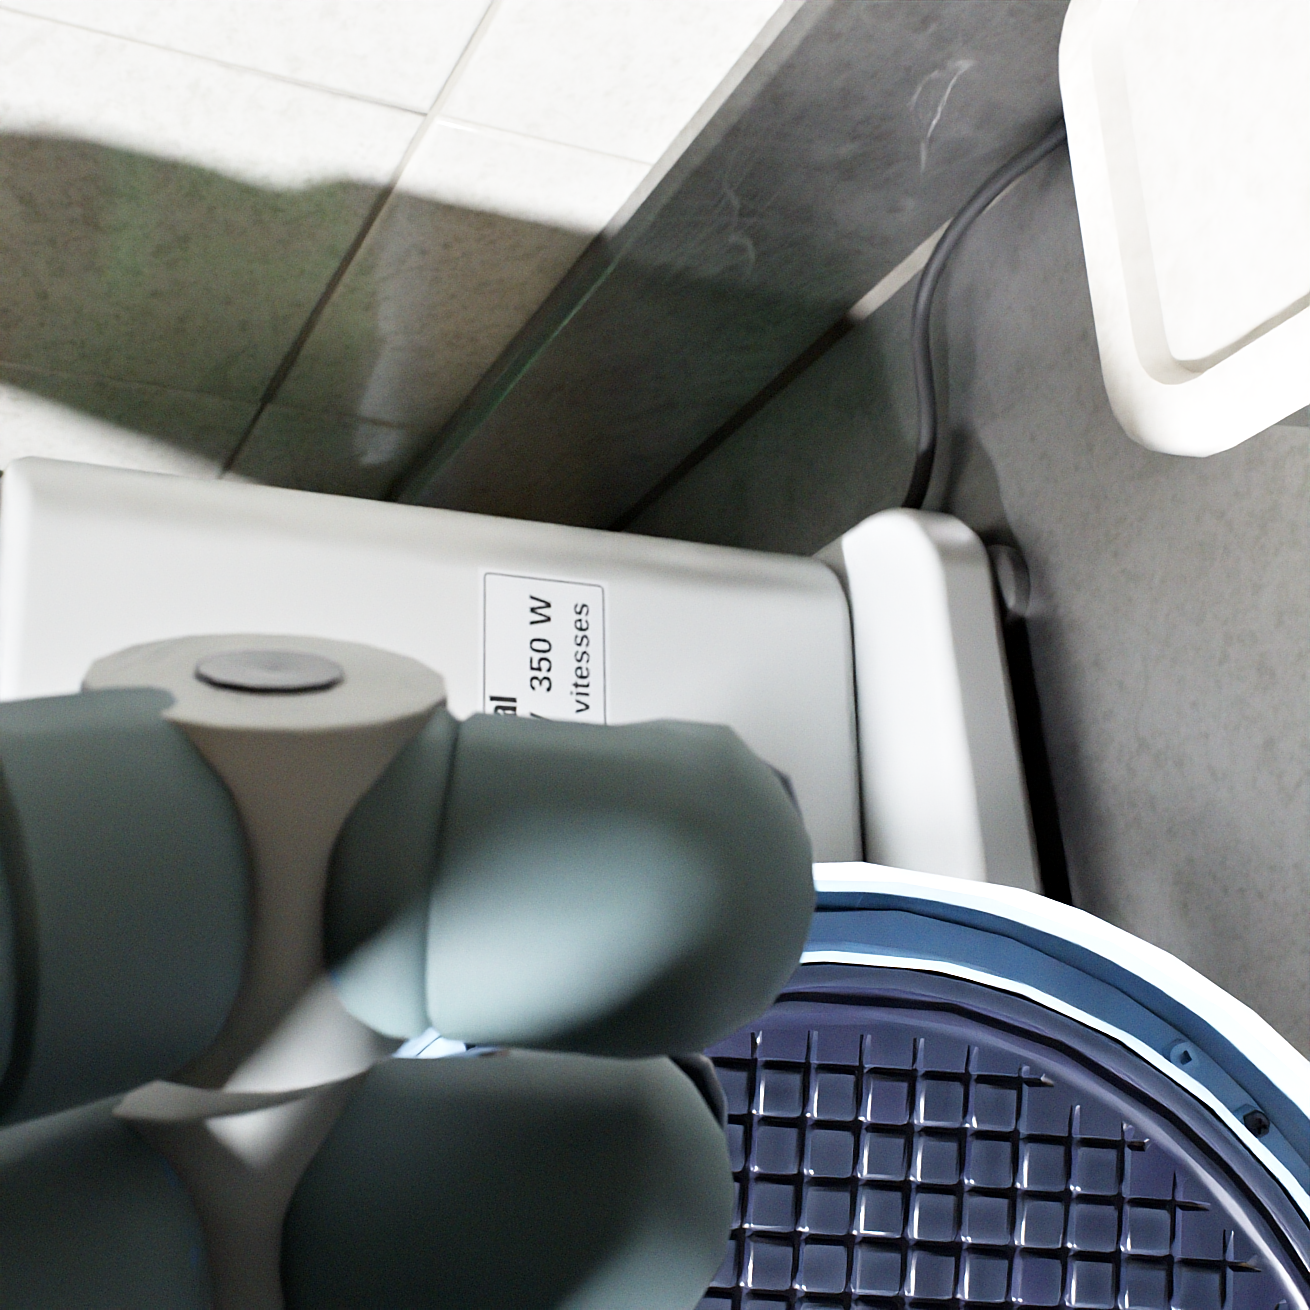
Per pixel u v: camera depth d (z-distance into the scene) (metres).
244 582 0.471
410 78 0.525
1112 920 0.488
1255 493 0.456
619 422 0.713
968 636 0.519
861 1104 0.290
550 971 0.113
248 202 0.580
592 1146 0.129
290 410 0.720
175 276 0.620
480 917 0.112
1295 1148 0.308
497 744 0.116
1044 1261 0.291
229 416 0.721
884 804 0.530
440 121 0.546
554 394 0.686
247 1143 0.126
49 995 0.101
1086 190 0.388
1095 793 0.499
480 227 0.600
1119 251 0.376
